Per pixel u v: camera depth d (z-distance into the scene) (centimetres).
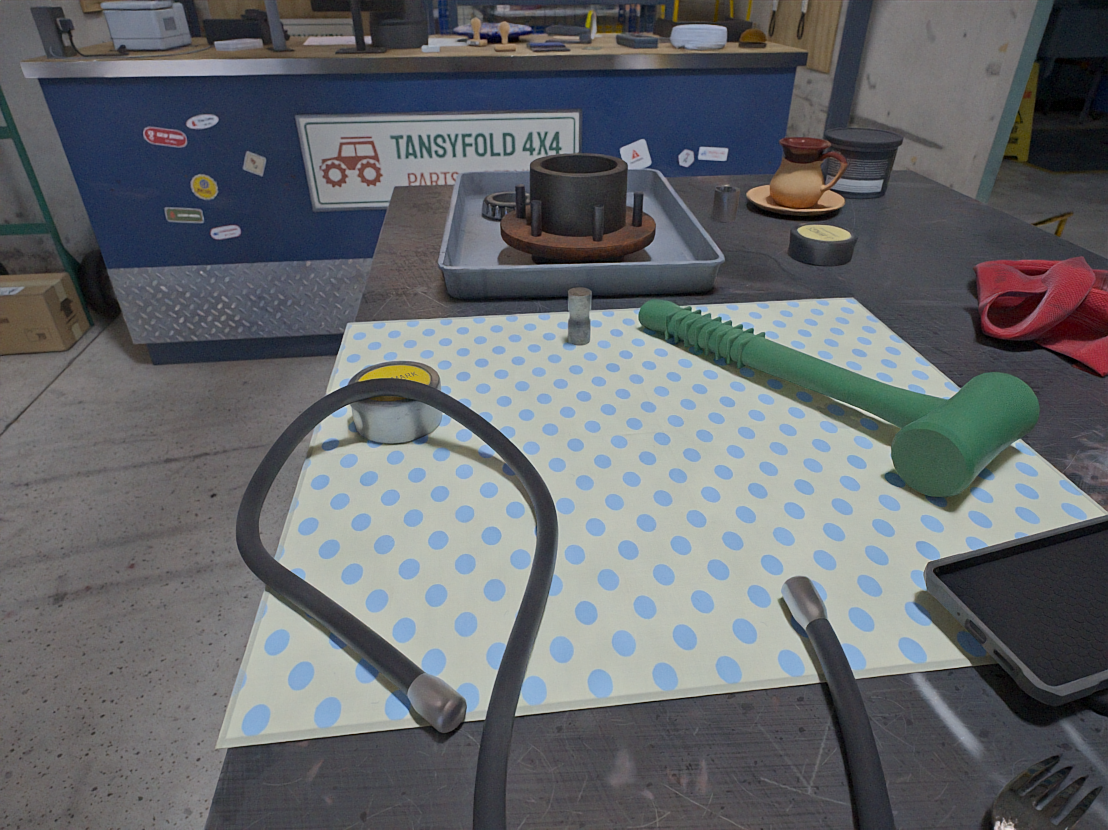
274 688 34.6
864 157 104.5
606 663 35.9
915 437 45.7
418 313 72.4
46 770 120.1
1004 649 33.9
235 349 242.3
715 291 77.3
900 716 33.5
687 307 66.5
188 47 214.9
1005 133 302.3
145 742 124.4
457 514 45.6
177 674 136.4
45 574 158.8
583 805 30.0
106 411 216.9
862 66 387.5
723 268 83.2
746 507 46.2
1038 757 31.8
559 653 36.4
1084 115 609.6
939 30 322.9
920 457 46.0
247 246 221.3
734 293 76.9
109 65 189.7
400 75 200.8
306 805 29.9
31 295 237.9
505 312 72.6
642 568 41.5
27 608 150.4
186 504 179.5
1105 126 604.4
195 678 135.6
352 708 33.7
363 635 35.6
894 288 78.1
